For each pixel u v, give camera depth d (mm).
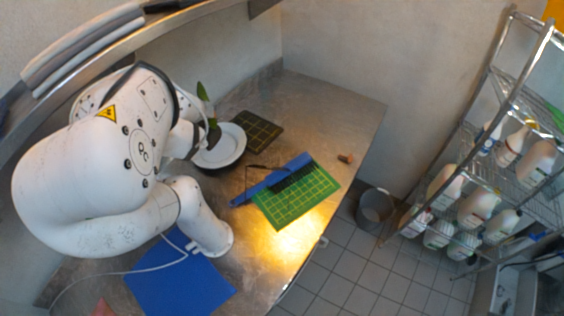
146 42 318
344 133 894
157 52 594
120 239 173
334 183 742
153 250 579
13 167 260
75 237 130
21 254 285
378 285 1240
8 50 167
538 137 553
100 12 351
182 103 428
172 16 335
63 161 91
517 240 916
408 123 1064
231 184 750
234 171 785
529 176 504
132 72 179
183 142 371
